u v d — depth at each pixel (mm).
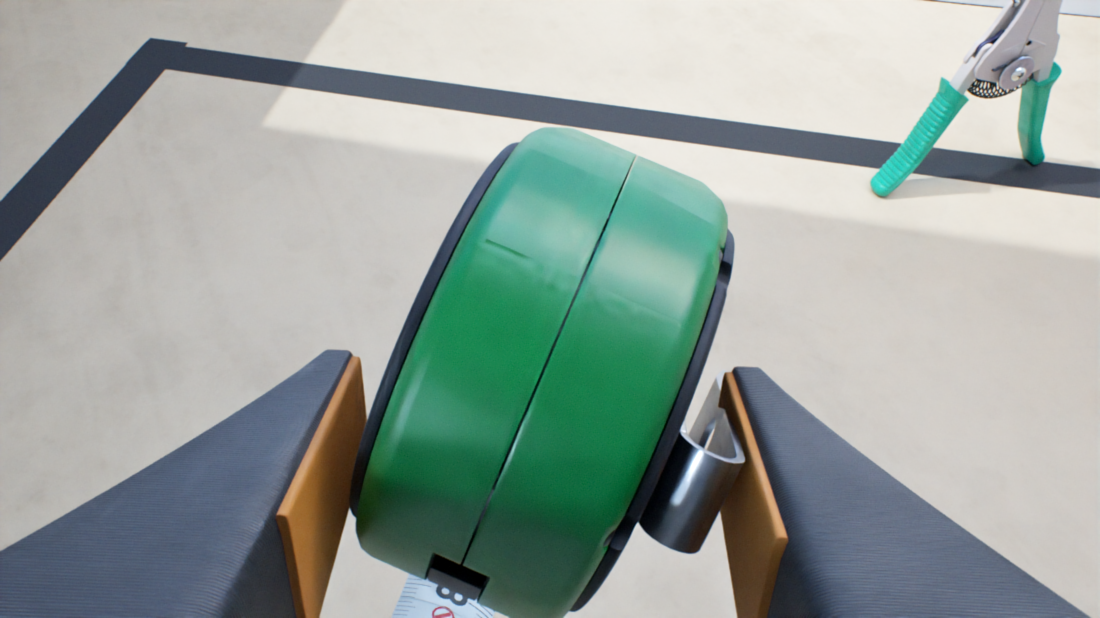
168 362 504
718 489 96
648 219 97
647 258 93
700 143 638
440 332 88
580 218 94
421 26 741
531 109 664
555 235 92
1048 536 435
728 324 524
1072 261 560
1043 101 570
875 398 489
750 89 682
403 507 94
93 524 83
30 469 458
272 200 596
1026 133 599
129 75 690
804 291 542
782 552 87
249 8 758
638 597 413
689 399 92
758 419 104
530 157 99
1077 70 699
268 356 507
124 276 549
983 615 76
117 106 664
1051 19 522
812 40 728
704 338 94
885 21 747
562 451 88
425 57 710
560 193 96
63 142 635
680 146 636
